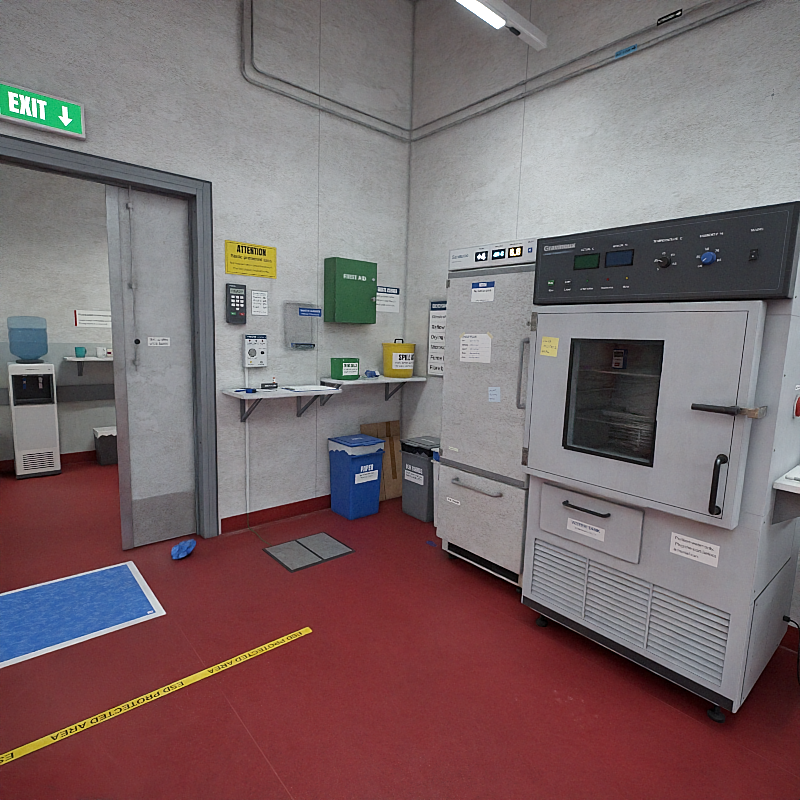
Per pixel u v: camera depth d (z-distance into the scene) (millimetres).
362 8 3359
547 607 2156
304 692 1797
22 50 2238
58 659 1930
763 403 1511
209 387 2976
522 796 1417
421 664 1970
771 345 1487
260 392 2953
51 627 2124
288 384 3343
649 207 2482
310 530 3260
